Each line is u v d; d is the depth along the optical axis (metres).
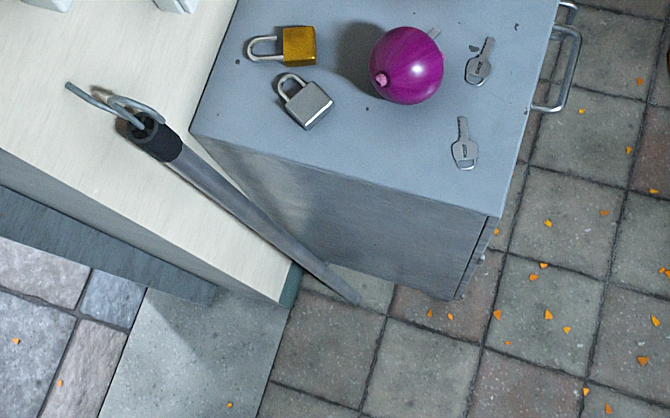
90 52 0.546
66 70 0.523
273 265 1.294
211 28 0.750
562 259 1.499
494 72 0.729
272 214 1.112
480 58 0.734
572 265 1.493
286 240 0.960
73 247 0.942
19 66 0.472
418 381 1.468
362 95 0.742
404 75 0.668
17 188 0.751
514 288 1.495
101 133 0.593
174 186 0.766
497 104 0.719
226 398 1.510
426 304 1.509
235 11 0.792
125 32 0.587
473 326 1.484
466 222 0.750
